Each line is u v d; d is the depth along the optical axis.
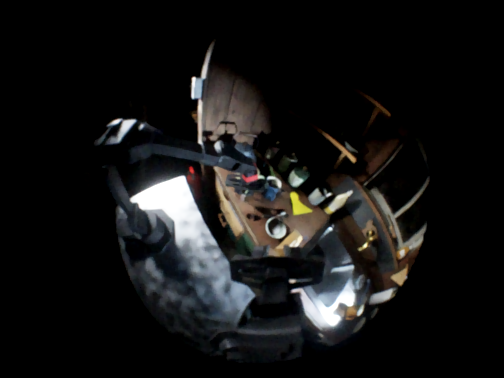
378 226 0.401
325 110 0.503
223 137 0.646
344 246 0.506
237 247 0.951
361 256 0.490
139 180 1.164
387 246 0.328
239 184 0.394
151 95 2.188
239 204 0.491
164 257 0.293
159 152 0.138
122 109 0.763
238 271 0.148
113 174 0.103
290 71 0.417
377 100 0.174
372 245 0.433
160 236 0.318
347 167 0.524
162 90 2.345
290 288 0.099
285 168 0.689
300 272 0.142
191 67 2.246
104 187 0.738
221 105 0.466
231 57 0.258
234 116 0.561
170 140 0.150
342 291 0.324
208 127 0.534
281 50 0.271
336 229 0.559
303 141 0.720
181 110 1.087
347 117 0.416
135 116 1.064
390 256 0.288
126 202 0.165
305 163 0.751
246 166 0.276
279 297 0.076
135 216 0.206
